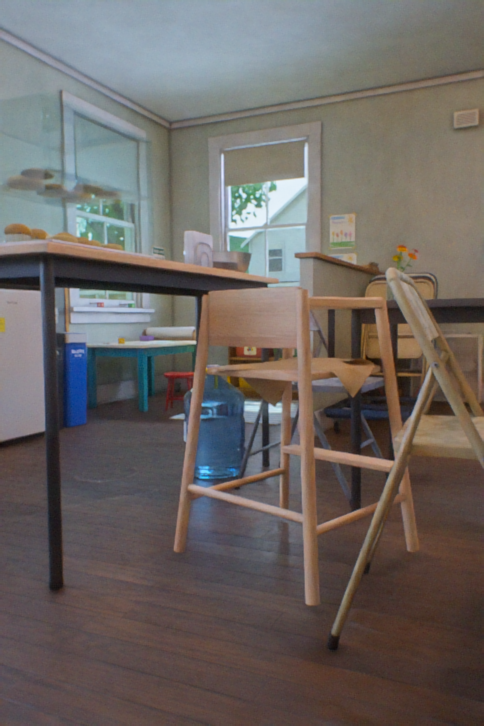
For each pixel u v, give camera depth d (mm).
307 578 1429
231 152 5685
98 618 1408
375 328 4294
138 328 5529
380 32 4122
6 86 4103
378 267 5055
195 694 1121
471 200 4872
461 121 4819
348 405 3984
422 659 1229
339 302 1564
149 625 1373
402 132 5053
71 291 4678
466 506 2215
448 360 1549
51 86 4482
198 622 1383
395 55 4480
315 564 1429
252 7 3774
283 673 1183
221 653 1255
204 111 5603
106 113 5030
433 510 2170
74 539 1917
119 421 4164
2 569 1695
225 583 1584
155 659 1236
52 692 1134
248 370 1611
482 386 4912
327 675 1176
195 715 1063
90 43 4240
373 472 2711
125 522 2071
